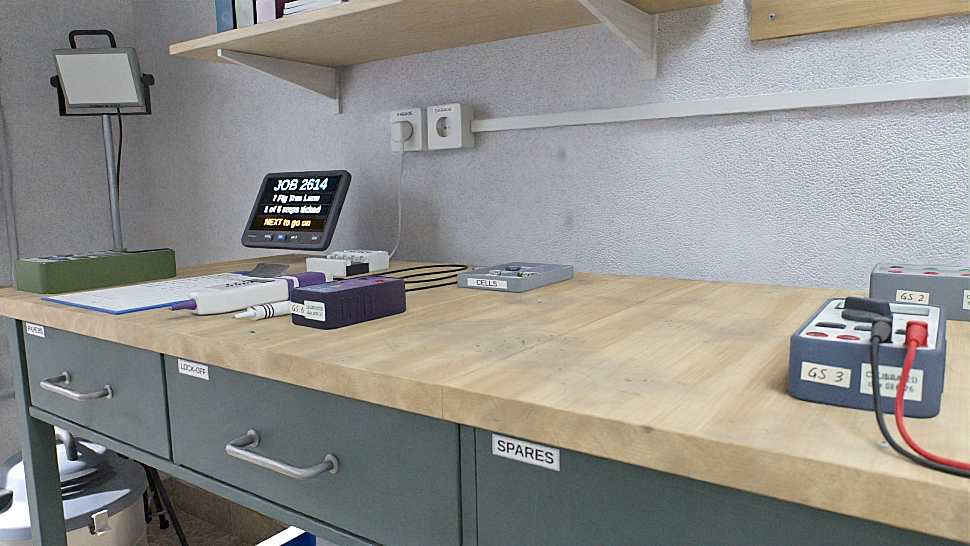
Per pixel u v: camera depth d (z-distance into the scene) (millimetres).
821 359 462
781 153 1006
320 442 681
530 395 499
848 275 975
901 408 393
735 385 512
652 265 1145
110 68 1665
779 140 1006
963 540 342
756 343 640
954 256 899
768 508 430
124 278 1135
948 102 882
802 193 996
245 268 1321
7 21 1714
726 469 408
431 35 1195
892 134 922
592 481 502
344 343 675
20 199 1763
